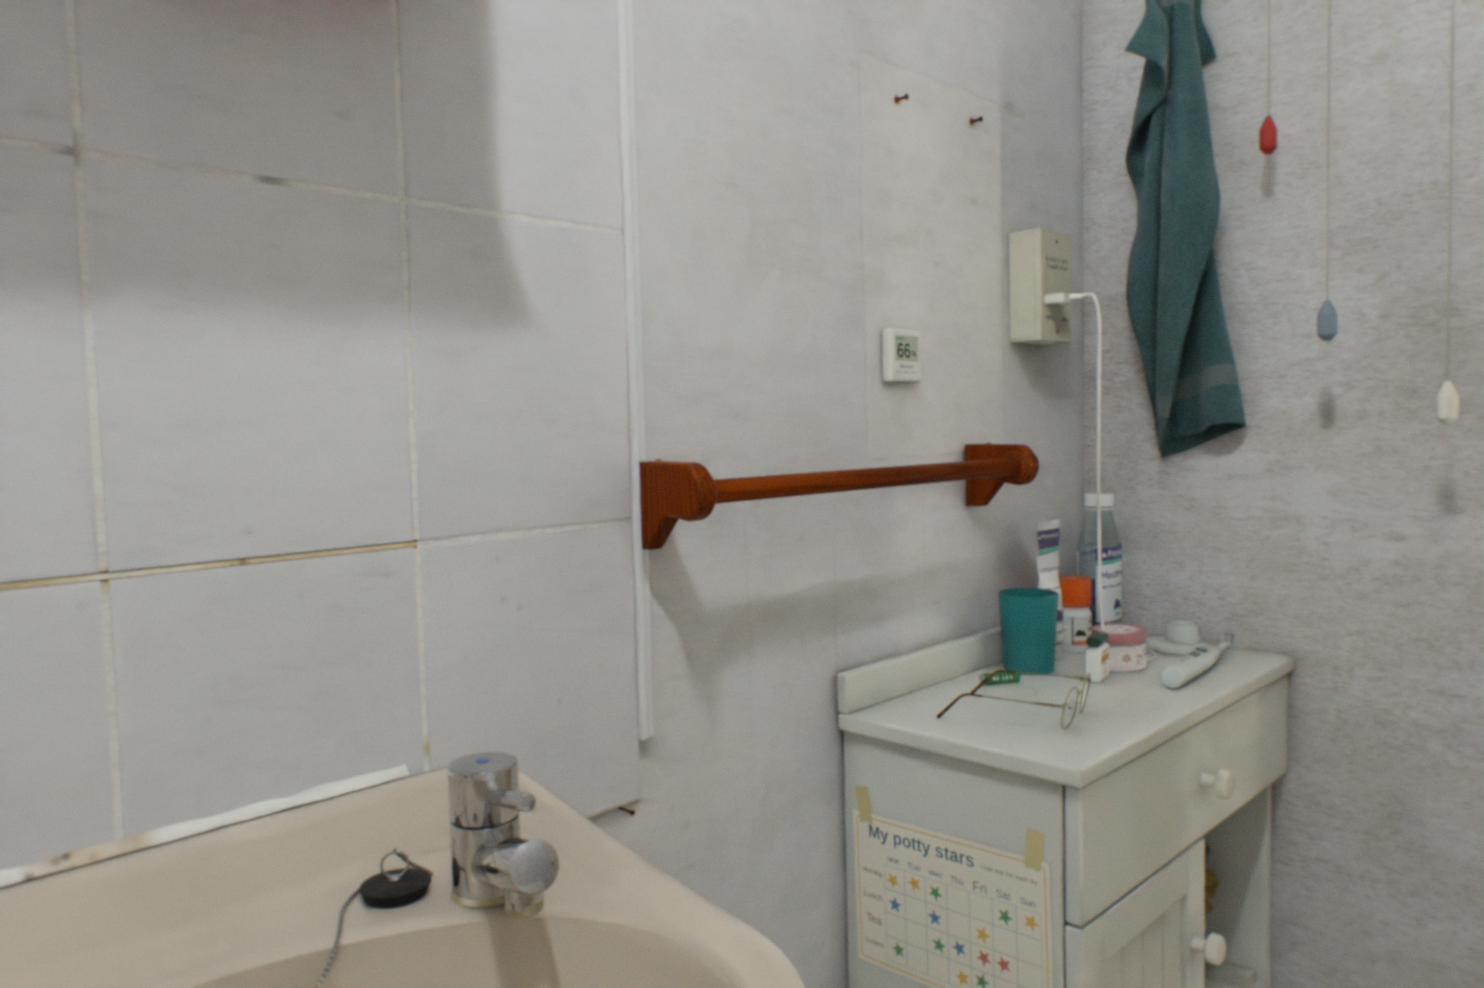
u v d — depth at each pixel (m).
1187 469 1.455
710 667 1.019
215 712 0.686
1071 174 1.515
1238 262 1.391
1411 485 1.265
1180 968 1.152
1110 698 1.183
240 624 0.696
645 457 0.949
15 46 0.600
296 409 0.719
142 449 0.651
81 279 0.627
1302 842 1.376
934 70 1.265
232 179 0.686
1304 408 1.344
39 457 0.613
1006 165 1.387
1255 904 1.402
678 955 0.624
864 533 1.188
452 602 0.808
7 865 0.606
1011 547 1.419
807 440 1.114
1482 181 1.197
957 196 1.306
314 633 0.731
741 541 1.046
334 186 0.735
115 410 0.640
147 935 0.614
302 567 0.724
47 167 0.613
